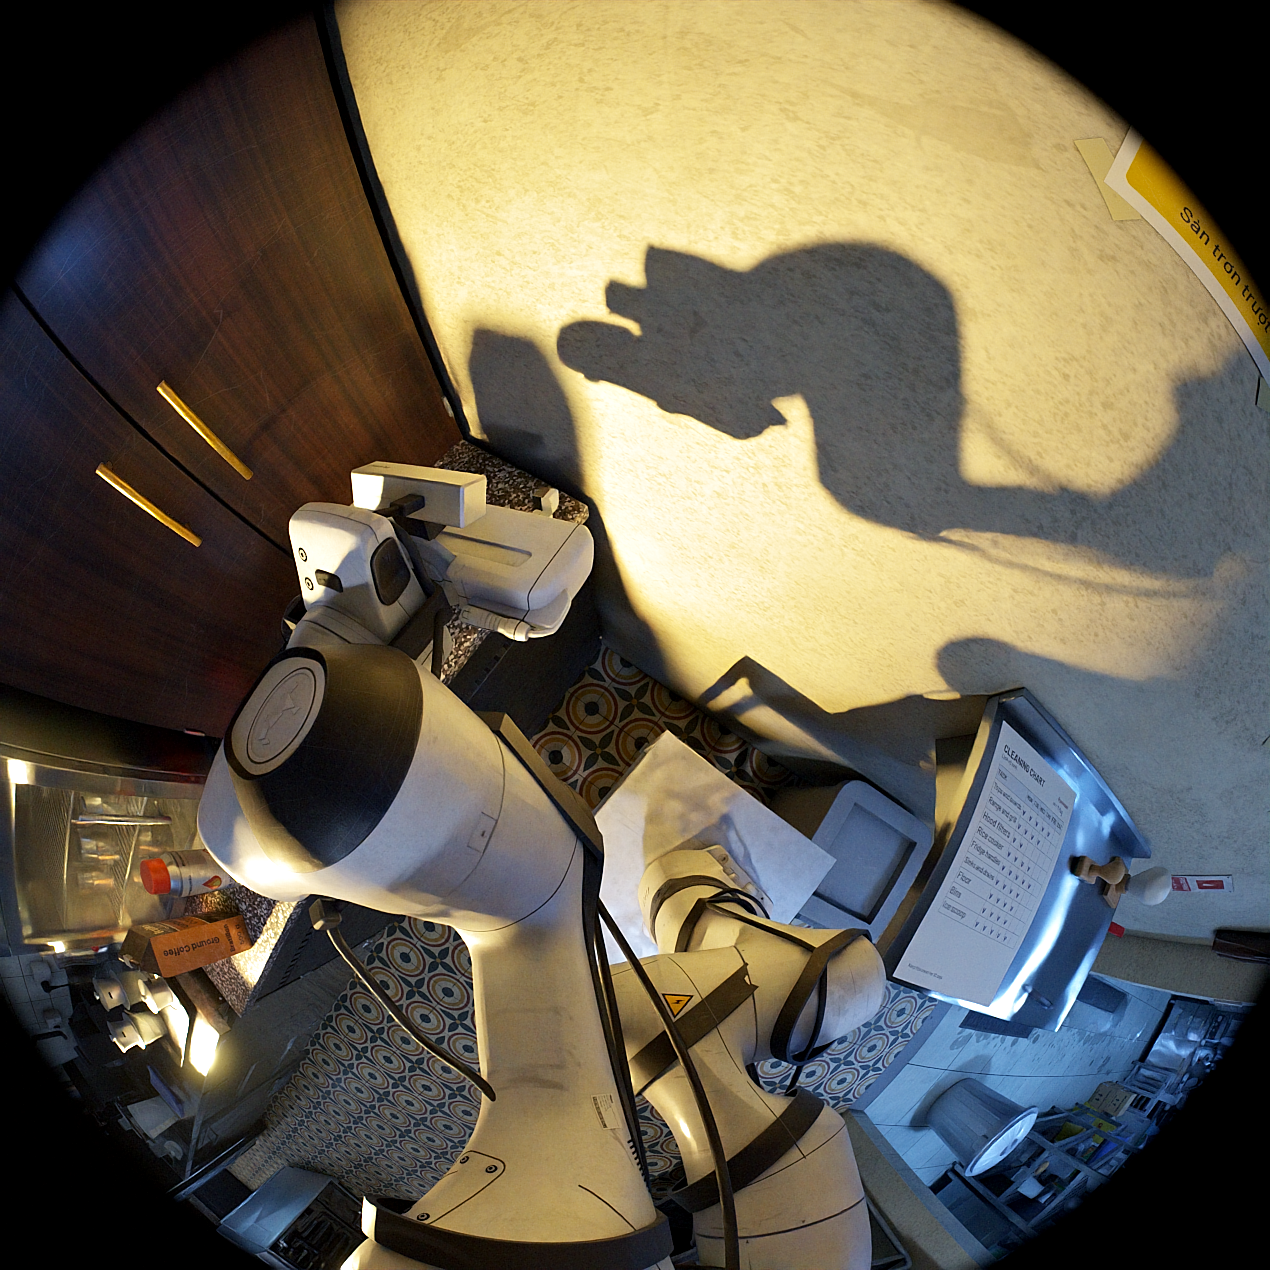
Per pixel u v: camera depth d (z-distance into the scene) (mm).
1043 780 302
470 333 378
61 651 130
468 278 292
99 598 172
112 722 238
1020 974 228
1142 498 100
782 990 206
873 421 226
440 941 1069
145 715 273
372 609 168
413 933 1070
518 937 149
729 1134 113
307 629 165
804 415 261
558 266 244
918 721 502
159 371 137
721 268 189
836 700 630
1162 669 137
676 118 94
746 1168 85
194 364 169
